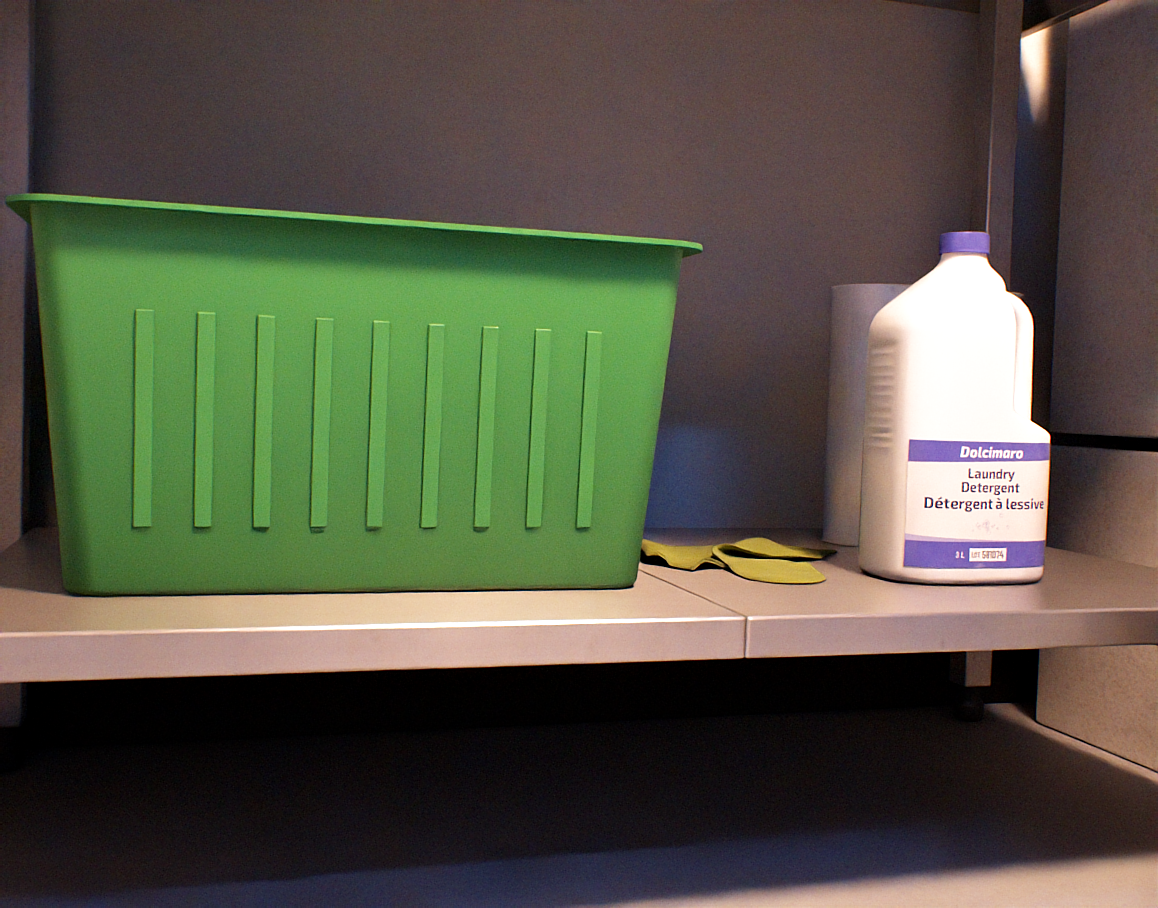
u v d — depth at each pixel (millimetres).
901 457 1060
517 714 1468
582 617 850
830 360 1360
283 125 1361
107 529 859
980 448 1055
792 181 1542
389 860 1037
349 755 1330
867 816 1188
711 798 1226
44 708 1315
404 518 918
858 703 1601
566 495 952
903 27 1575
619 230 1479
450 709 1444
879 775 1321
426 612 850
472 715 1452
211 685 1364
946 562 1053
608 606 899
